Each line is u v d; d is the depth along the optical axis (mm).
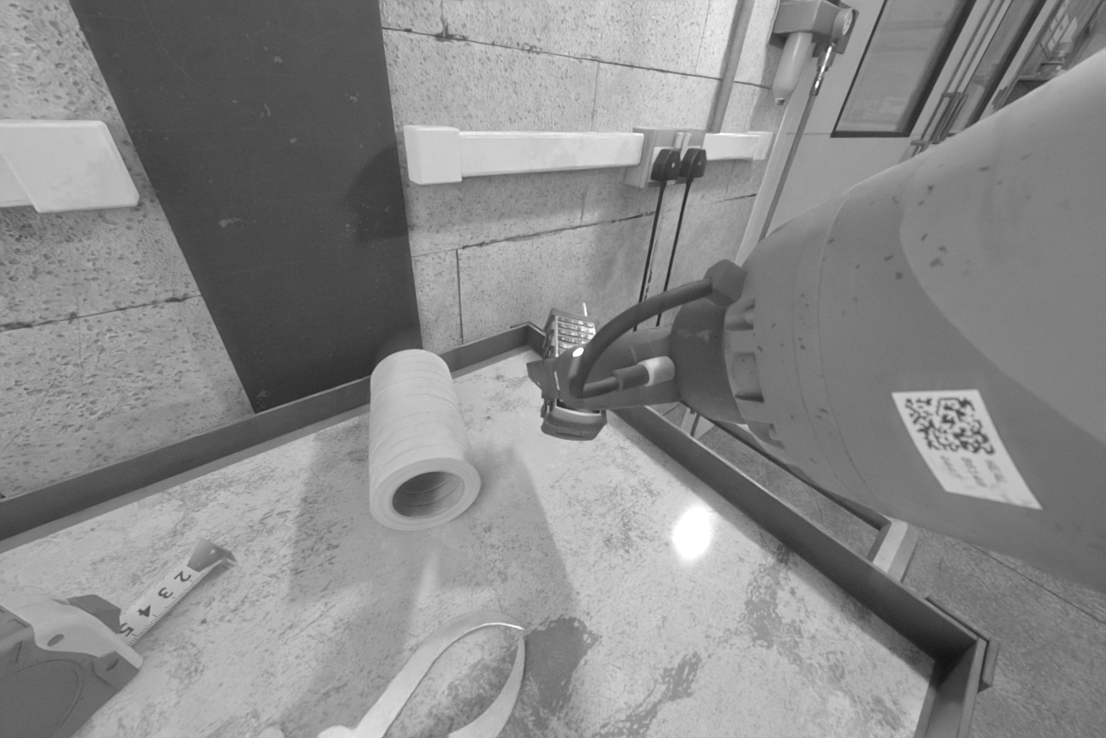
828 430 94
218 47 295
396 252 452
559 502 317
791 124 917
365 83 362
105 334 332
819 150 1083
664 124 649
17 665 164
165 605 228
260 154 337
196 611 238
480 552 279
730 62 660
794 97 867
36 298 298
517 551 281
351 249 419
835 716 213
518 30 434
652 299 117
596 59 512
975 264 66
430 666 219
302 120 345
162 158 302
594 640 237
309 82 337
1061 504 62
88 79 269
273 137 338
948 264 70
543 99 490
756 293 113
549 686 217
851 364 86
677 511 316
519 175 518
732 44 651
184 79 291
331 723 200
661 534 298
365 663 221
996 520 73
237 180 335
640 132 595
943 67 1442
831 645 241
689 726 206
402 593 253
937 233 73
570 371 182
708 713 211
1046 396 59
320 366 455
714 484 338
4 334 296
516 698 210
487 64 429
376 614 242
